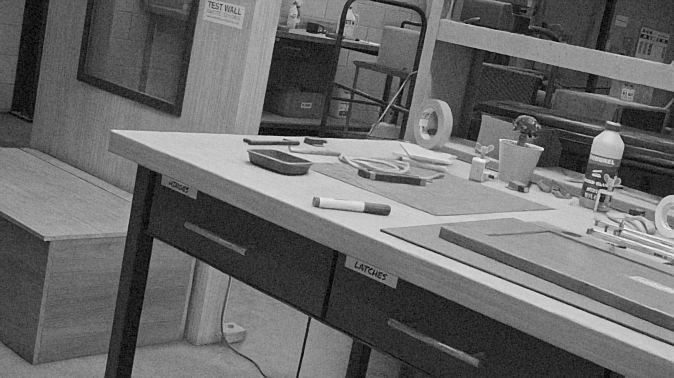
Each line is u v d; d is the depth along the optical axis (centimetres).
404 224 156.6
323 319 158.0
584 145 302.3
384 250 142.2
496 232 153.1
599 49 1222.1
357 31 901.0
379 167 206.9
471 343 137.9
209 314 319.4
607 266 146.7
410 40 603.7
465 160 240.8
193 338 319.4
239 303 369.5
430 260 136.9
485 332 136.3
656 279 144.6
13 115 655.6
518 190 212.5
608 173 207.0
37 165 353.9
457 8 1005.9
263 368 311.7
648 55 1362.0
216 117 311.1
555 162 251.7
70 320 285.5
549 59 229.3
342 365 327.9
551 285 134.5
